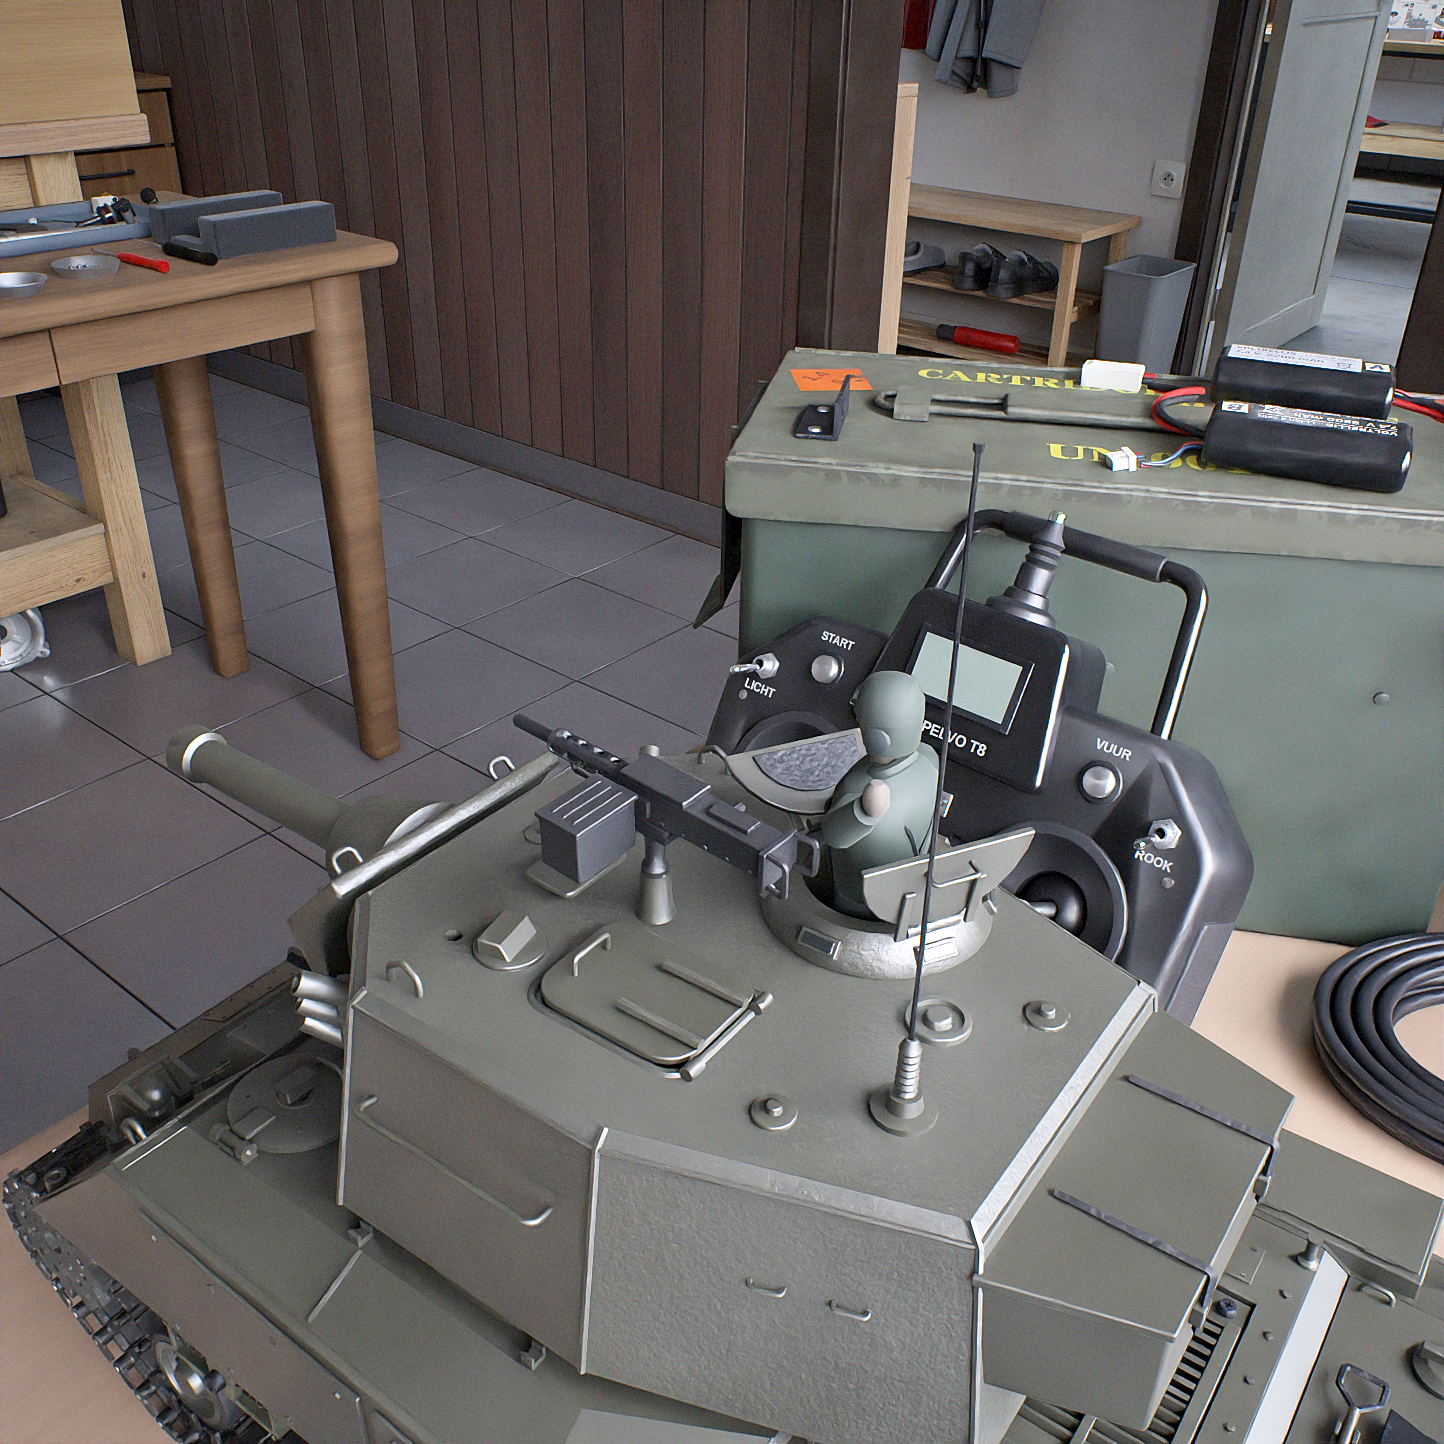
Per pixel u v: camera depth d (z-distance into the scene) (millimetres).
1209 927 417
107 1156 354
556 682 2339
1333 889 565
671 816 271
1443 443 552
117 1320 384
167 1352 378
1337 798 545
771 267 2539
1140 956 415
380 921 289
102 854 1884
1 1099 1495
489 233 2971
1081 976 279
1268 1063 517
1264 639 519
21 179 1968
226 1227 298
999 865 273
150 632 2344
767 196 2487
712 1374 250
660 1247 243
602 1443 256
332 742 2152
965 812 452
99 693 2267
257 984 435
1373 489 499
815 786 310
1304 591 507
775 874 261
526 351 3034
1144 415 550
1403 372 1922
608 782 274
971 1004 271
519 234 2914
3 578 2139
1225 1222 235
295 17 3105
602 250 2783
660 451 2888
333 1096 323
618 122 2637
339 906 311
